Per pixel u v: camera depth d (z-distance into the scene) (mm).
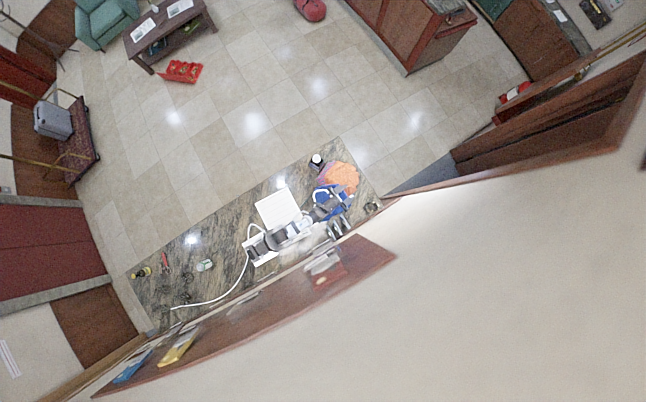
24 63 1774
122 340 1916
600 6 1125
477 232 411
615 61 636
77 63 2469
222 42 2451
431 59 2264
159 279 1372
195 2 2023
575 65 893
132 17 2269
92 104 2406
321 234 1399
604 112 690
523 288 207
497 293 232
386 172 2335
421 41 1834
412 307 327
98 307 1876
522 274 227
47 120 1714
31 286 1200
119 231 2282
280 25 2466
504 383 126
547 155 443
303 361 341
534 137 1231
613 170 218
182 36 2317
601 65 810
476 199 576
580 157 324
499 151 1618
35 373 823
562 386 87
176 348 686
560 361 105
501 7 2144
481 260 319
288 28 2462
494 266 283
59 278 1551
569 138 971
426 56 2107
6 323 812
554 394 87
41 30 1855
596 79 675
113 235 2278
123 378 594
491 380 137
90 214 2294
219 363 484
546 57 1984
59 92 2434
